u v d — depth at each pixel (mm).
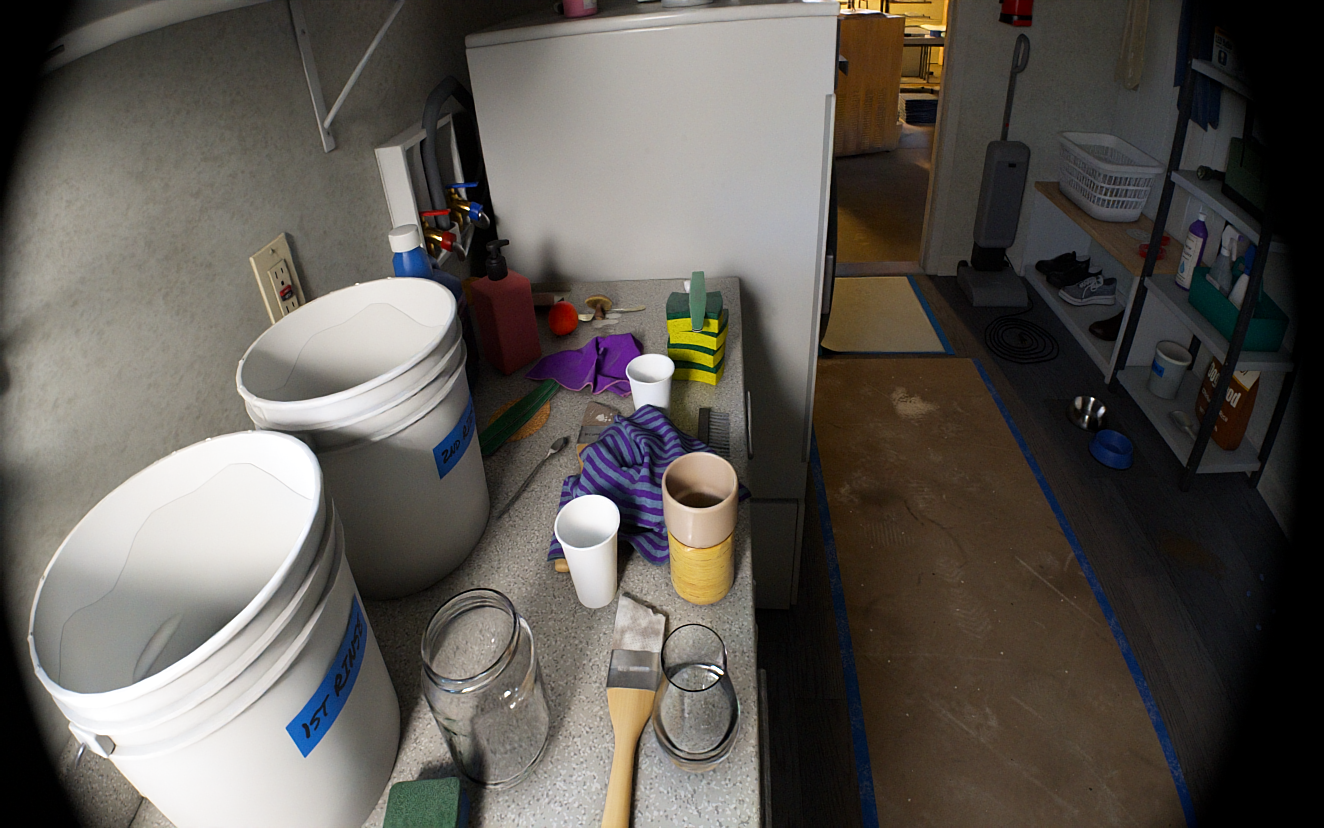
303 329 692
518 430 885
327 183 833
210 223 623
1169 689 1376
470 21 1312
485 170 1310
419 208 1094
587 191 1208
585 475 713
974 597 1690
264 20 688
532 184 1215
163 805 370
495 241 958
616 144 1157
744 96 1086
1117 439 2072
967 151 2946
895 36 4626
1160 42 2292
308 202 793
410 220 1001
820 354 2746
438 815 454
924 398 2429
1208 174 1780
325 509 447
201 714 339
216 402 637
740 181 1161
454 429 643
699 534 571
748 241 1216
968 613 1653
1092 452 2063
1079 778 1265
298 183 771
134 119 514
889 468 2138
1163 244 2271
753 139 1121
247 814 390
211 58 609
